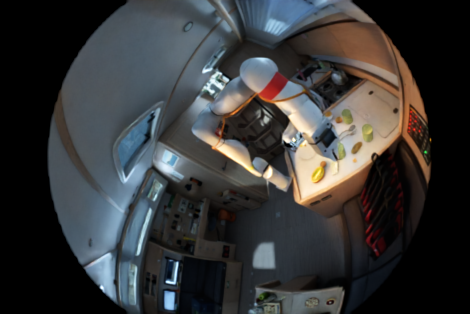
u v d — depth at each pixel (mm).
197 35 386
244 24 614
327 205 721
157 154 1379
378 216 221
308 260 886
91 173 206
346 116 548
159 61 328
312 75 1204
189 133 1600
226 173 1690
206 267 1514
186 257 1458
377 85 344
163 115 900
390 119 262
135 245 839
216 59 1174
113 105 230
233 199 1896
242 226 2130
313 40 653
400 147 196
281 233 1438
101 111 177
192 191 1806
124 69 175
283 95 211
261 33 843
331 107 753
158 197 1572
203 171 1546
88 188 185
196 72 929
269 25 508
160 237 1625
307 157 762
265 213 1897
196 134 441
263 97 241
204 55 735
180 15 160
